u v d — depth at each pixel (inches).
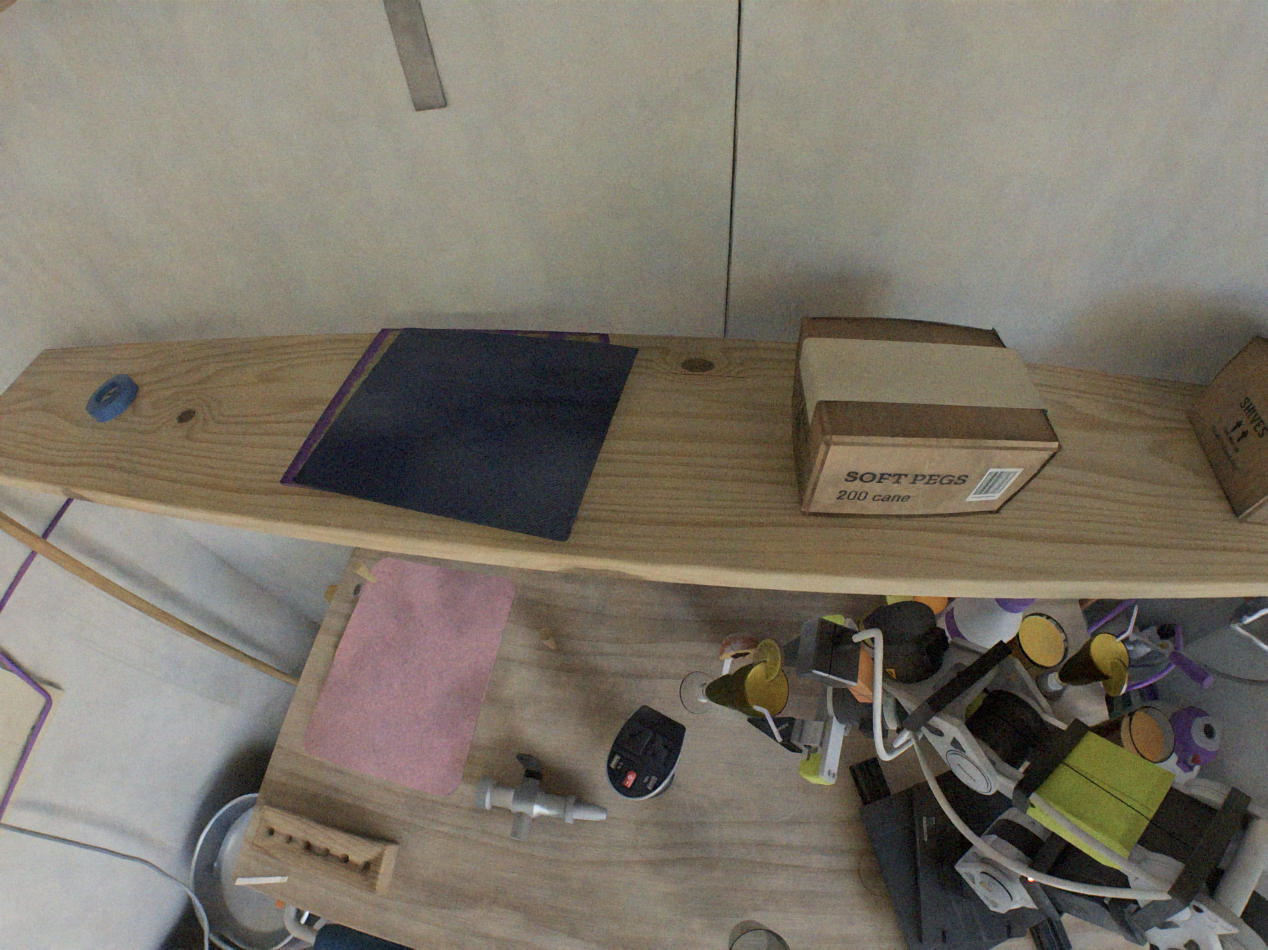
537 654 27.40
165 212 13.47
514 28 9.65
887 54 9.36
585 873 20.73
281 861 19.40
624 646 27.60
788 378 14.12
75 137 11.01
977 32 8.62
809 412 10.45
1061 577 10.14
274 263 15.19
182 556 37.94
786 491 11.87
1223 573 9.76
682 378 14.24
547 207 13.30
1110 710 33.90
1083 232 11.67
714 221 13.23
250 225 13.97
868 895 19.55
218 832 36.06
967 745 12.63
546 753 24.19
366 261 15.04
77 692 27.28
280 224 13.96
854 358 10.52
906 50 9.22
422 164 12.39
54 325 18.15
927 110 10.16
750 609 28.66
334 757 23.54
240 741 43.15
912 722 14.43
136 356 16.85
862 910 19.18
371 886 19.10
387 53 10.04
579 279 15.15
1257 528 10.40
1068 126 9.69
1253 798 27.22
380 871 19.55
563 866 20.92
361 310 16.72
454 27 9.62
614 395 13.69
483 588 29.68
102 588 28.09
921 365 10.36
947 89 9.70
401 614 28.68
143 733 32.51
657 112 11.05
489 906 19.73
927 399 9.76
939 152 10.88
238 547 38.85
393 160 12.30
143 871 29.83
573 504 11.62
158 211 13.43
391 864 20.35
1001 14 8.23
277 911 32.56
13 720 21.79
